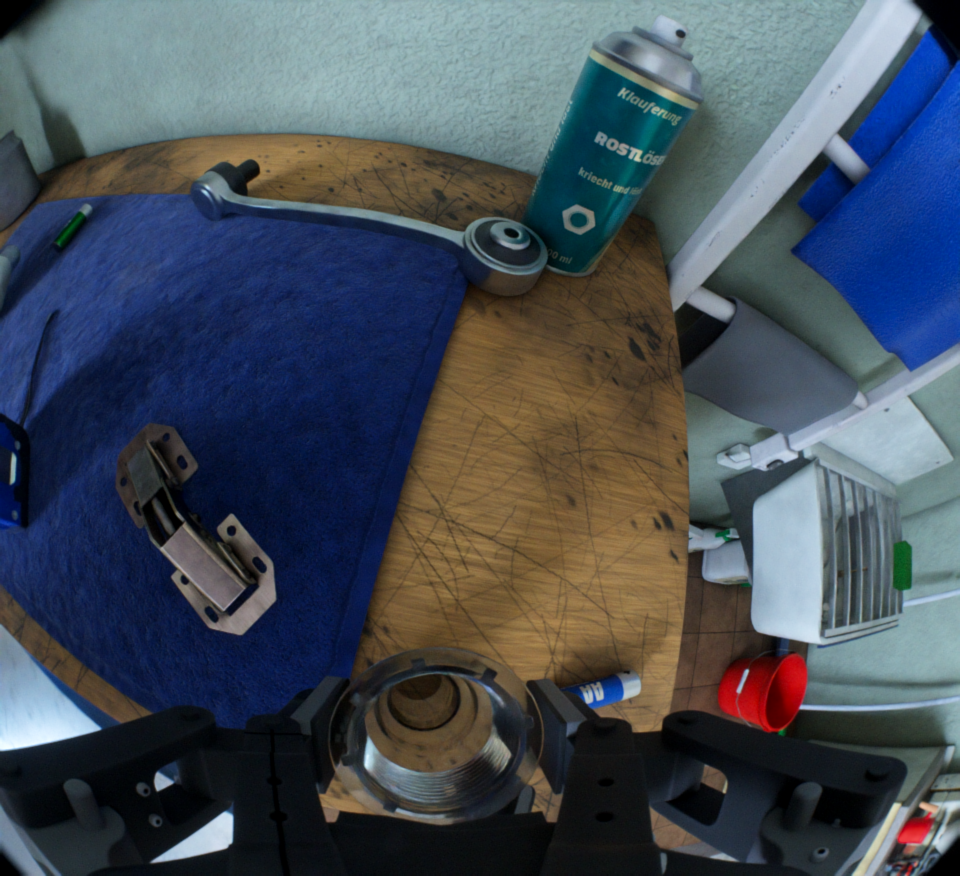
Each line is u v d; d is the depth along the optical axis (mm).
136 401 155
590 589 177
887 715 580
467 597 165
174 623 127
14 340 138
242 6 124
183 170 225
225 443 161
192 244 194
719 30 118
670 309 262
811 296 315
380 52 193
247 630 136
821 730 865
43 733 135
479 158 289
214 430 161
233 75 193
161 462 142
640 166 160
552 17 153
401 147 273
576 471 197
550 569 177
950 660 402
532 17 155
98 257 176
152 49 129
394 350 195
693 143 222
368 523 164
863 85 64
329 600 149
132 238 187
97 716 188
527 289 219
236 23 140
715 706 1011
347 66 204
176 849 142
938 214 95
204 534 131
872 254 172
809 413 392
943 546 622
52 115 128
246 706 123
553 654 163
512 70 203
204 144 242
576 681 160
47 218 175
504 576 172
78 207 187
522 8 149
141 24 92
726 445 691
